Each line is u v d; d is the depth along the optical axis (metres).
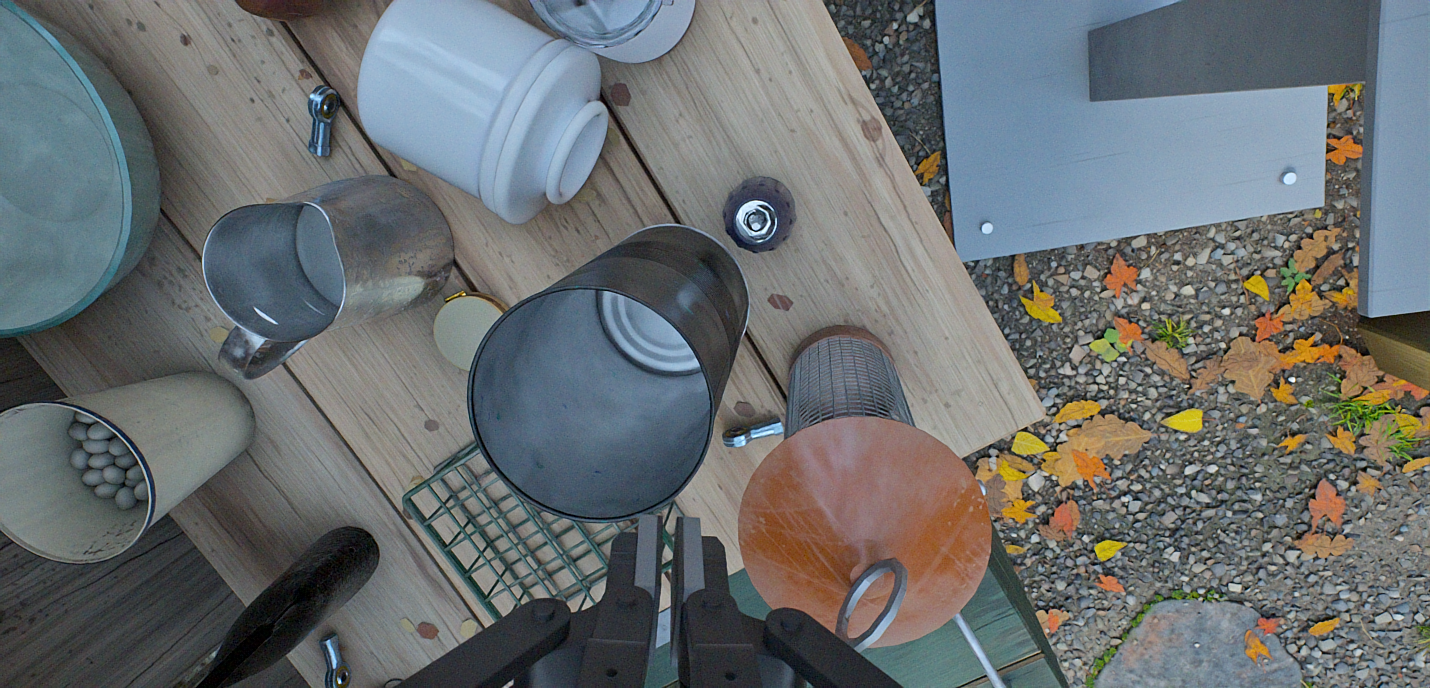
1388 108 0.465
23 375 0.606
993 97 1.268
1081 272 1.339
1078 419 1.402
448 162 0.421
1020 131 1.277
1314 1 0.706
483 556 0.526
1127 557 1.455
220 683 0.484
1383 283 0.489
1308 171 1.259
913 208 0.491
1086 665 1.516
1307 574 1.436
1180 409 1.383
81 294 0.513
